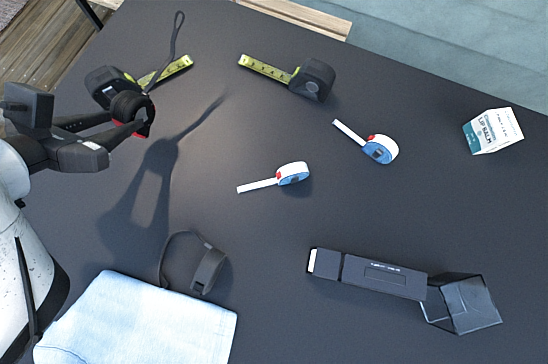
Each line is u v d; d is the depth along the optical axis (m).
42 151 0.312
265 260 0.501
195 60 0.620
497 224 0.527
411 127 0.582
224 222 0.519
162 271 0.492
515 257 0.510
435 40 1.004
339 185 0.543
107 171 0.543
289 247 0.508
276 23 0.654
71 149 0.320
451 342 0.468
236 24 0.651
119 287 0.466
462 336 0.471
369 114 0.589
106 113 0.440
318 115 0.586
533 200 0.542
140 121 0.454
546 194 0.546
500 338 0.471
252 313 0.476
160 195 0.531
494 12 0.847
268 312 0.476
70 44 1.501
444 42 0.997
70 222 0.514
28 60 1.467
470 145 0.568
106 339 0.450
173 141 0.564
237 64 0.619
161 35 0.638
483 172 0.557
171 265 0.495
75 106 0.582
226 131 0.572
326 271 0.431
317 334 0.468
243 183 0.541
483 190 0.546
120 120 0.441
